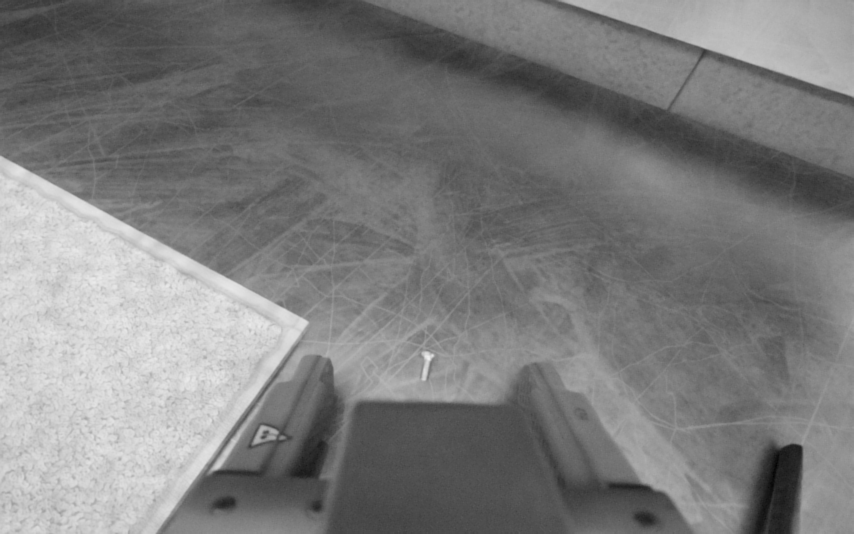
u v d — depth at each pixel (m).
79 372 0.189
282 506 0.087
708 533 0.175
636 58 0.306
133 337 0.198
